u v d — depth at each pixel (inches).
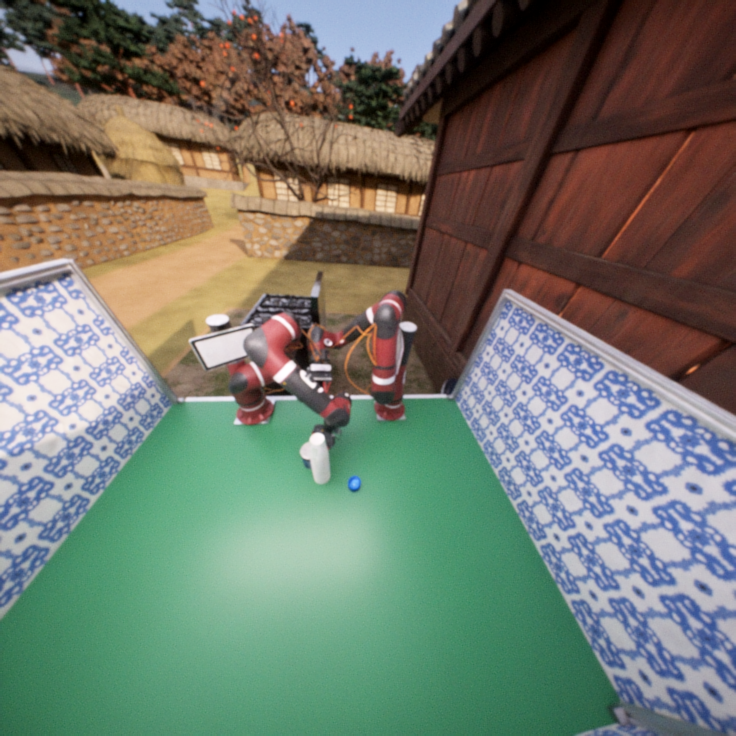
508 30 58.14
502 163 68.07
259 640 25.53
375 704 23.03
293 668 24.27
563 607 30.23
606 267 41.02
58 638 24.30
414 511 37.82
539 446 34.89
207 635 25.45
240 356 39.77
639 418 23.18
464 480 43.02
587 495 28.09
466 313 83.22
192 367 104.52
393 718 22.51
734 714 17.60
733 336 27.80
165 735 20.69
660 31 34.43
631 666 23.85
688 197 31.74
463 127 89.45
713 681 18.59
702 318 30.18
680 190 32.49
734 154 28.03
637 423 23.34
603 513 26.38
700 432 19.25
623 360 23.64
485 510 39.07
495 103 71.11
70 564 28.84
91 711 21.25
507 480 41.61
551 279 52.33
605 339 41.69
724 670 18.06
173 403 50.13
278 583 29.35
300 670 24.21
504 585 31.42
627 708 23.35
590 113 44.14
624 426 24.41
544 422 34.02
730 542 17.77
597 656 27.02
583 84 45.35
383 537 34.48
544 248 53.54
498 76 66.75
